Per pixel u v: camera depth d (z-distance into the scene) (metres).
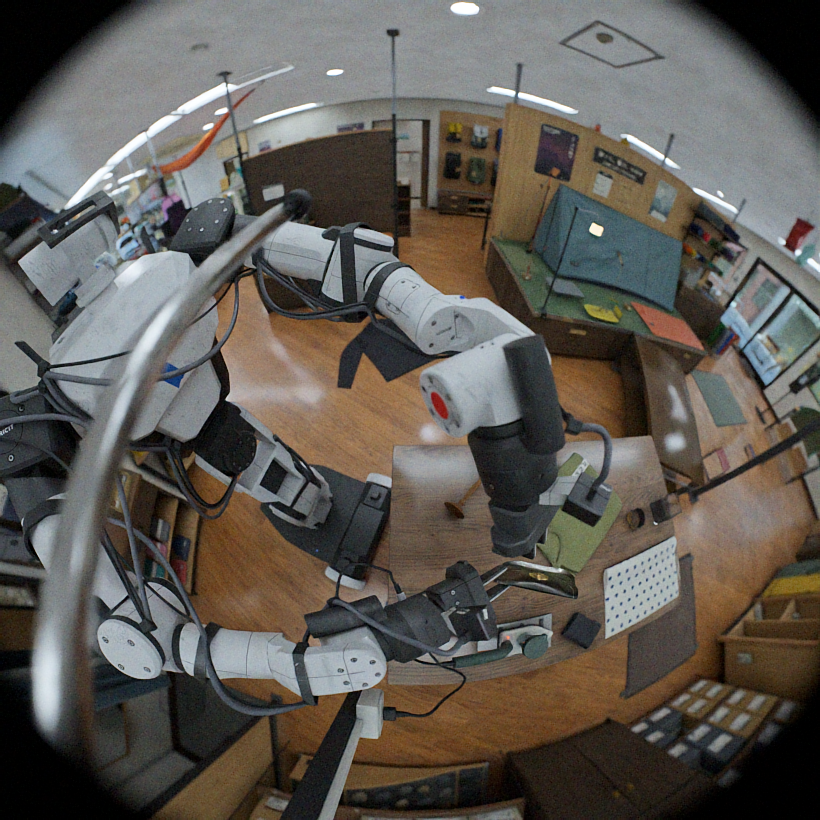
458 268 2.742
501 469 0.233
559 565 0.505
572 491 0.212
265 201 1.589
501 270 2.205
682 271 1.875
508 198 1.966
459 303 0.262
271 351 2.015
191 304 0.069
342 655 0.175
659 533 0.508
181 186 2.701
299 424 1.641
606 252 1.748
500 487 0.244
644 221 1.706
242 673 0.132
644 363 1.410
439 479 0.654
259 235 0.105
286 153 1.235
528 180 1.744
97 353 0.130
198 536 1.159
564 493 0.219
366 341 2.039
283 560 1.166
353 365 1.906
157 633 0.101
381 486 1.303
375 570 1.175
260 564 1.134
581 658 0.771
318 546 1.087
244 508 1.311
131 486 0.700
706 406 1.737
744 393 1.895
